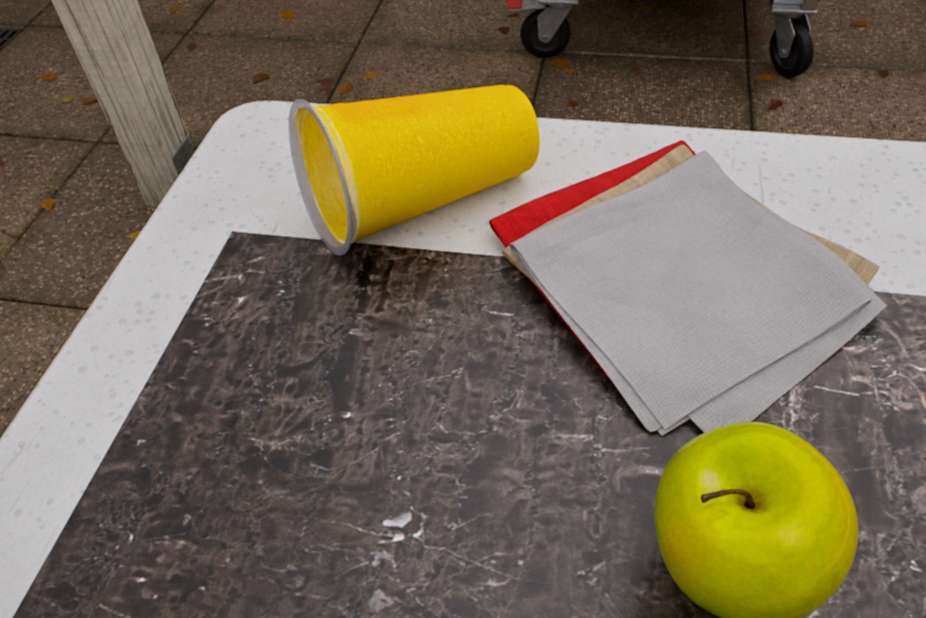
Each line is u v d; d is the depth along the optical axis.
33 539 0.381
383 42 2.122
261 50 2.127
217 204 0.542
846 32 2.028
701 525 0.289
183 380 0.438
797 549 0.276
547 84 1.943
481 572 0.356
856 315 0.433
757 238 0.460
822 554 0.278
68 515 0.388
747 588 0.282
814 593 0.282
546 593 0.348
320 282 0.484
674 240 0.469
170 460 0.404
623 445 0.395
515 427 0.406
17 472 0.407
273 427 0.414
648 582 0.348
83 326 0.473
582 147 0.562
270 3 2.303
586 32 2.098
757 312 0.429
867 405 0.403
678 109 1.844
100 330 0.470
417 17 2.200
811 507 0.282
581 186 0.506
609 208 0.479
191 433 0.414
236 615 0.349
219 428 0.416
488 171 0.498
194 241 0.518
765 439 0.303
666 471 0.317
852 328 0.430
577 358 0.434
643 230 0.475
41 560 0.373
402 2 2.263
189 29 2.231
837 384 0.413
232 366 0.443
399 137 0.459
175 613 0.351
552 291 0.447
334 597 0.352
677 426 0.401
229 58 2.108
